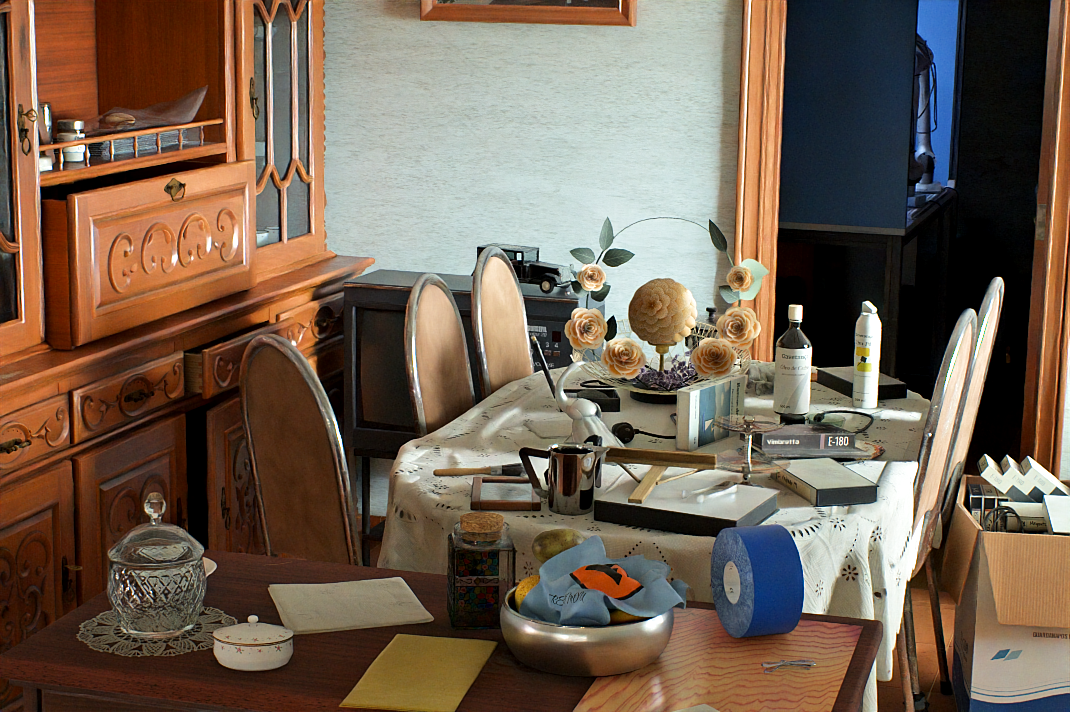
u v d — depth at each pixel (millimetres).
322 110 5346
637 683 2282
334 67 5483
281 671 2308
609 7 5173
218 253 4710
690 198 5224
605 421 3994
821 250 9136
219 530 4657
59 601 4108
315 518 3479
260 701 2251
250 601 2555
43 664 2325
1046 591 4106
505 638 2342
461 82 5370
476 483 3449
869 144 5922
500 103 5346
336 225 5571
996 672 4176
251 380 3559
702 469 3432
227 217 4739
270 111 5056
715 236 4150
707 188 5204
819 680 2301
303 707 2237
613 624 2270
